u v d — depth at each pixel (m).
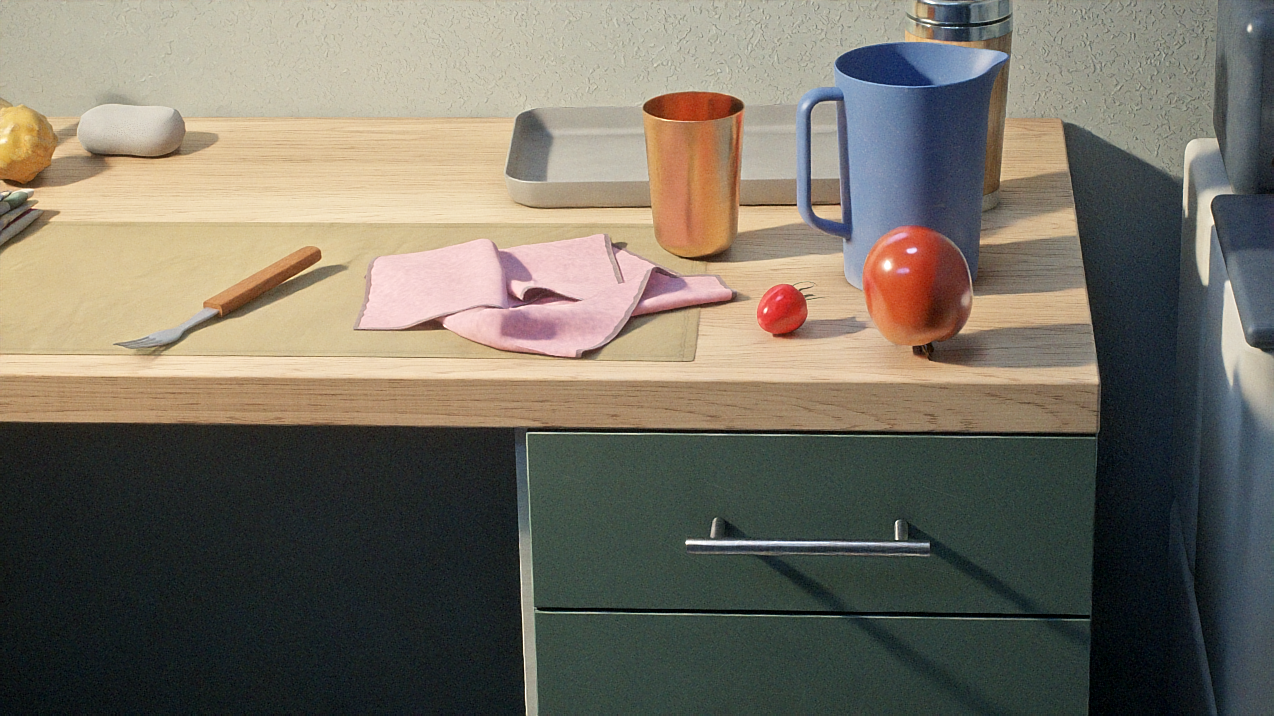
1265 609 2.295
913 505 2.225
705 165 2.377
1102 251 2.781
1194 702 2.552
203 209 2.560
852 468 2.218
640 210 2.533
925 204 2.302
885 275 2.191
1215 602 2.410
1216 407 2.414
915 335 2.197
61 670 3.019
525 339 2.256
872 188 2.308
